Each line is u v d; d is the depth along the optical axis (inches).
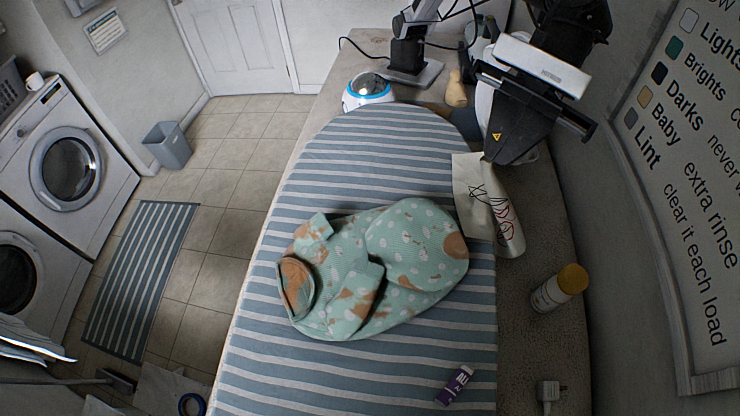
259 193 67.49
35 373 37.94
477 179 16.08
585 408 12.83
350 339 11.51
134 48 56.08
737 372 4.87
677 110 9.13
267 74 83.51
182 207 66.40
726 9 5.03
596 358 14.35
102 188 59.13
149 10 56.31
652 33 9.49
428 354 11.48
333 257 13.04
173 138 67.29
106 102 52.50
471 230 14.14
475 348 11.47
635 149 12.49
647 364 10.11
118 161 63.19
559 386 13.10
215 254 59.32
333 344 11.87
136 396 34.89
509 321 16.10
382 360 11.44
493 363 11.08
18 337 13.09
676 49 8.45
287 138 77.28
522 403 13.53
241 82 86.71
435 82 29.10
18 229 37.03
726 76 6.02
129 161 68.43
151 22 58.51
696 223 8.28
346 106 23.23
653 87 10.56
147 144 64.13
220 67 81.89
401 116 19.35
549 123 10.51
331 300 11.83
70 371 44.08
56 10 32.16
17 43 32.93
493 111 11.55
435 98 27.50
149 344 48.72
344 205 15.59
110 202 62.27
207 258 58.87
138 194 70.18
